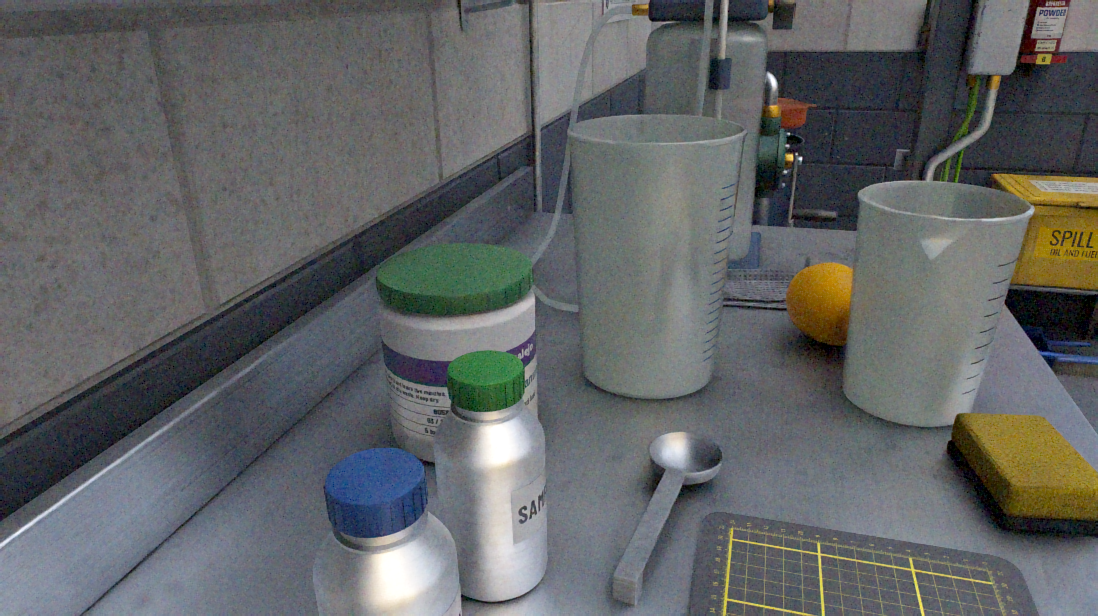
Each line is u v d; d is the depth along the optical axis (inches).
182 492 18.57
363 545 11.53
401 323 19.55
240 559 17.55
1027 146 102.97
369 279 26.93
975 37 37.57
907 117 105.80
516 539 15.55
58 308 16.13
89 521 15.95
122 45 17.07
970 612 15.45
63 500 15.32
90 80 16.35
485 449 14.77
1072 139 101.17
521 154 45.75
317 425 23.01
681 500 19.27
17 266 15.14
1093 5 95.01
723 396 24.17
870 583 16.26
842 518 18.49
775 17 30.77
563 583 16.63
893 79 104.50
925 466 20.42
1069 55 97.72
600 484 19.96
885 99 105.73
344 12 25.92
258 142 21.99
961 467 20.17
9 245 14.93
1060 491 17.43
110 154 17.04
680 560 17.23
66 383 16.50
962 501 19.01
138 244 18.06
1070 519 17.72
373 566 11.46
